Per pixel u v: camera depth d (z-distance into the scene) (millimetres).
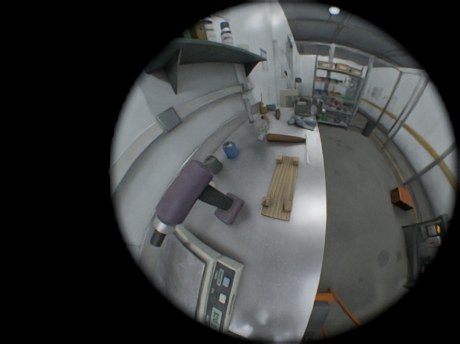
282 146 441
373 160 1544
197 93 258
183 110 211
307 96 5010
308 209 257
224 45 132
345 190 1188
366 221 876
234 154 402
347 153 1676
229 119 549
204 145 382
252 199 282
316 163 366
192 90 226
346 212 996
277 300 102
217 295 74
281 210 247
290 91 939
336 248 751
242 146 461
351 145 1852
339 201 1098
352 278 487
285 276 147
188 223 214
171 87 131
